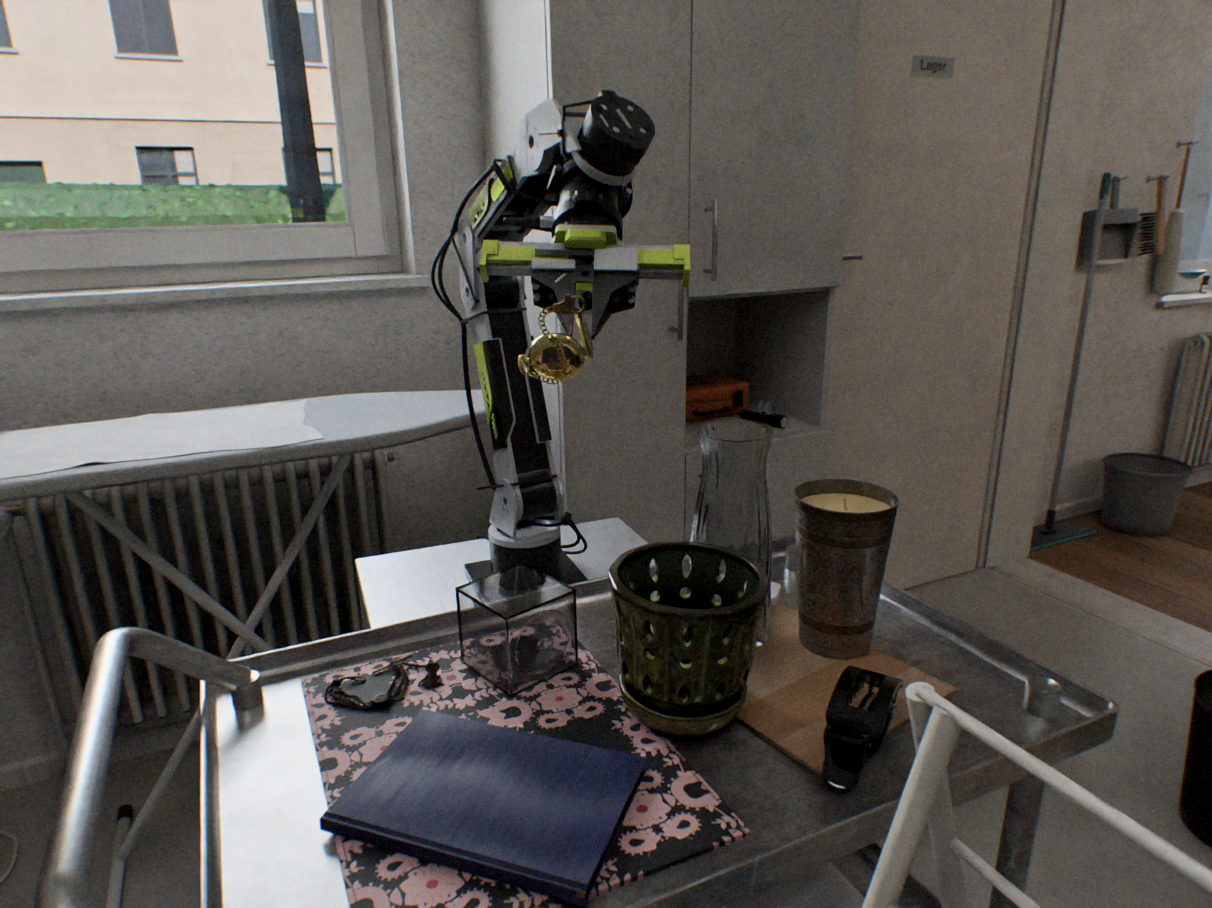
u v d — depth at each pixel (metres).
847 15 1.742
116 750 1.925
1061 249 2.561
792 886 0.844
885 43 2.077
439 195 1.905
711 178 1.711
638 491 1.850
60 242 1.710
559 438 1.750
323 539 1.887
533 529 1.030
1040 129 2.400
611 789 0.557
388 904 0.482
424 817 0.535
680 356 1.799
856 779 0.567
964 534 2.741
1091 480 3.295
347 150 1.896
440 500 2.116
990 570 2.823
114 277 1.787
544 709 0.667
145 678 1.883
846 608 0.708
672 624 0.578
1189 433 3.285
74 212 8.155
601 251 0.702
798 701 0.669
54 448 1.341
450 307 1.004
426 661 0.743
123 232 1.758
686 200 1.701
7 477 1.192
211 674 0.664
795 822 0.543
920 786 0.385
